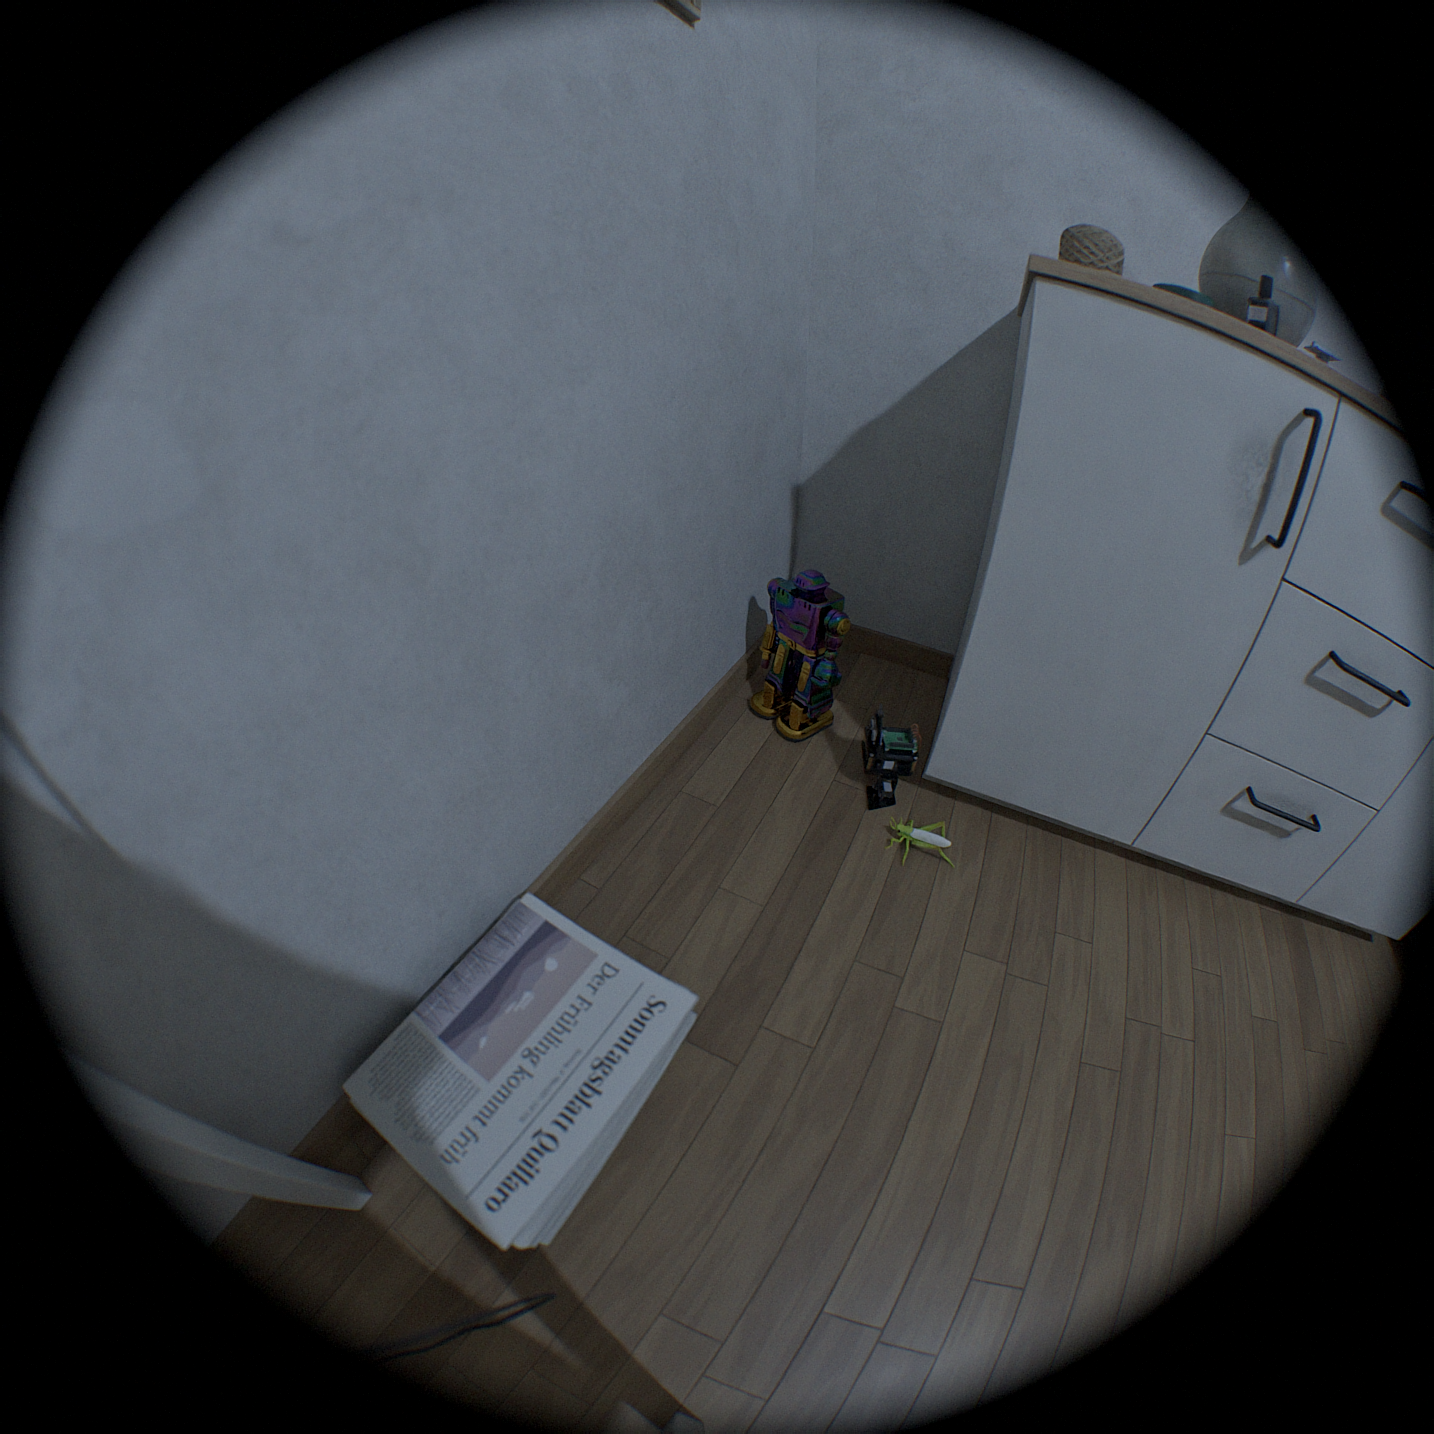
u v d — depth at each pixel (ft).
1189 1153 1.062
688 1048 1.746
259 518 0.766
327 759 1.099
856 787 2.853
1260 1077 1.186
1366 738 1.166
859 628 3.838
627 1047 1.415
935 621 3.536
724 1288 1.006
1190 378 1.096
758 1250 1.119
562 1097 1.262
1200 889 2.107
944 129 1.591
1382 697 1.056
